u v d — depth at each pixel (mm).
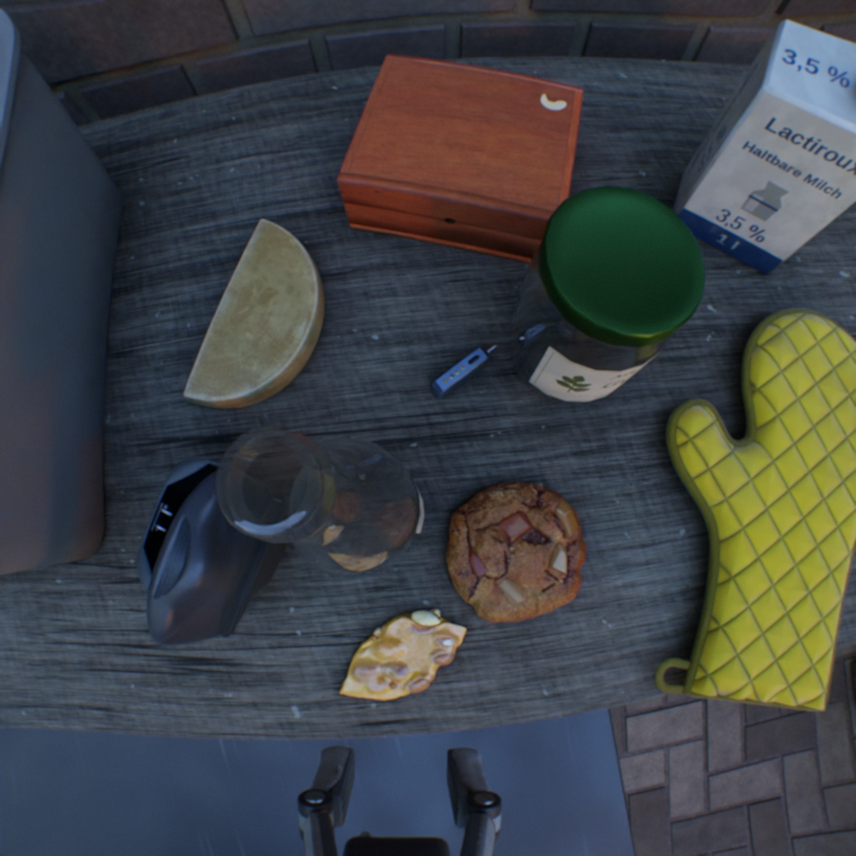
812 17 413
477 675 333
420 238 384
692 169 361
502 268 383
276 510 285
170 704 330
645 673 331
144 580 289
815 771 1047
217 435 364
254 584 299
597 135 405
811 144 252
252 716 329
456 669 334
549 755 356
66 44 370
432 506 354
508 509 330
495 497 335
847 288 379
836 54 240
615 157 401
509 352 358
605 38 435
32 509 263
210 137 412
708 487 330
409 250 387
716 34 425
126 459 362
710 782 1053
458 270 383
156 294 385
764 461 328
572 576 326
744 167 295
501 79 346
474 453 359
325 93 417
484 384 368
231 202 398
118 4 347
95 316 355
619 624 337
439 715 329
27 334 269
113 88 424
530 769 354
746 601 311
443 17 412
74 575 347
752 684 302
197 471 301
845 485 323
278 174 402
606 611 339
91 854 341
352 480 163
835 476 324
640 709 1095
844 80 237
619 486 354
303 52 430
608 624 338
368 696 326
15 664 334
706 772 1062
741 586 313
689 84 418
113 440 365
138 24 365
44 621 340
